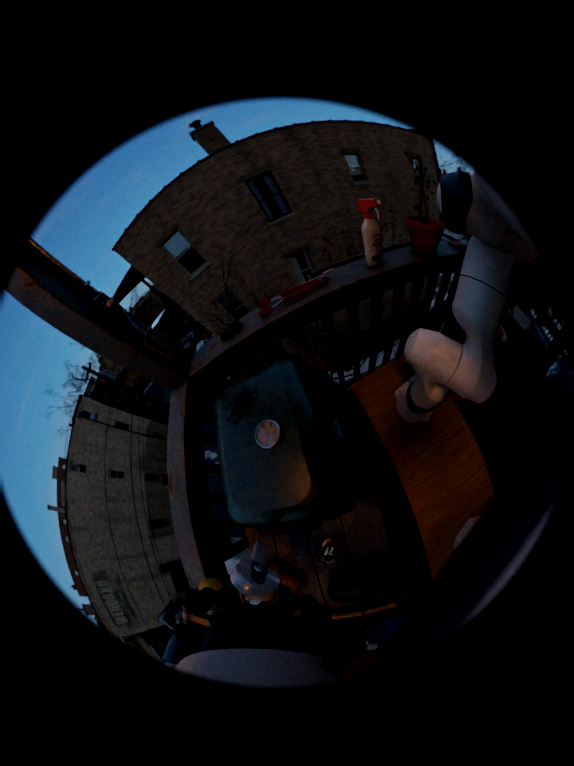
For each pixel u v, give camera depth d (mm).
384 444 514
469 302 124
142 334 414
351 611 179
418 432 464
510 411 463
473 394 180
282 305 493
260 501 255
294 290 478
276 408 315
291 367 345
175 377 577
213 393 752
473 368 165
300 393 312
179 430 500
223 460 328
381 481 955
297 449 266
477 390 169
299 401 305
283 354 682
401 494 842
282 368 351
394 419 528
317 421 288
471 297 116
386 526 787
